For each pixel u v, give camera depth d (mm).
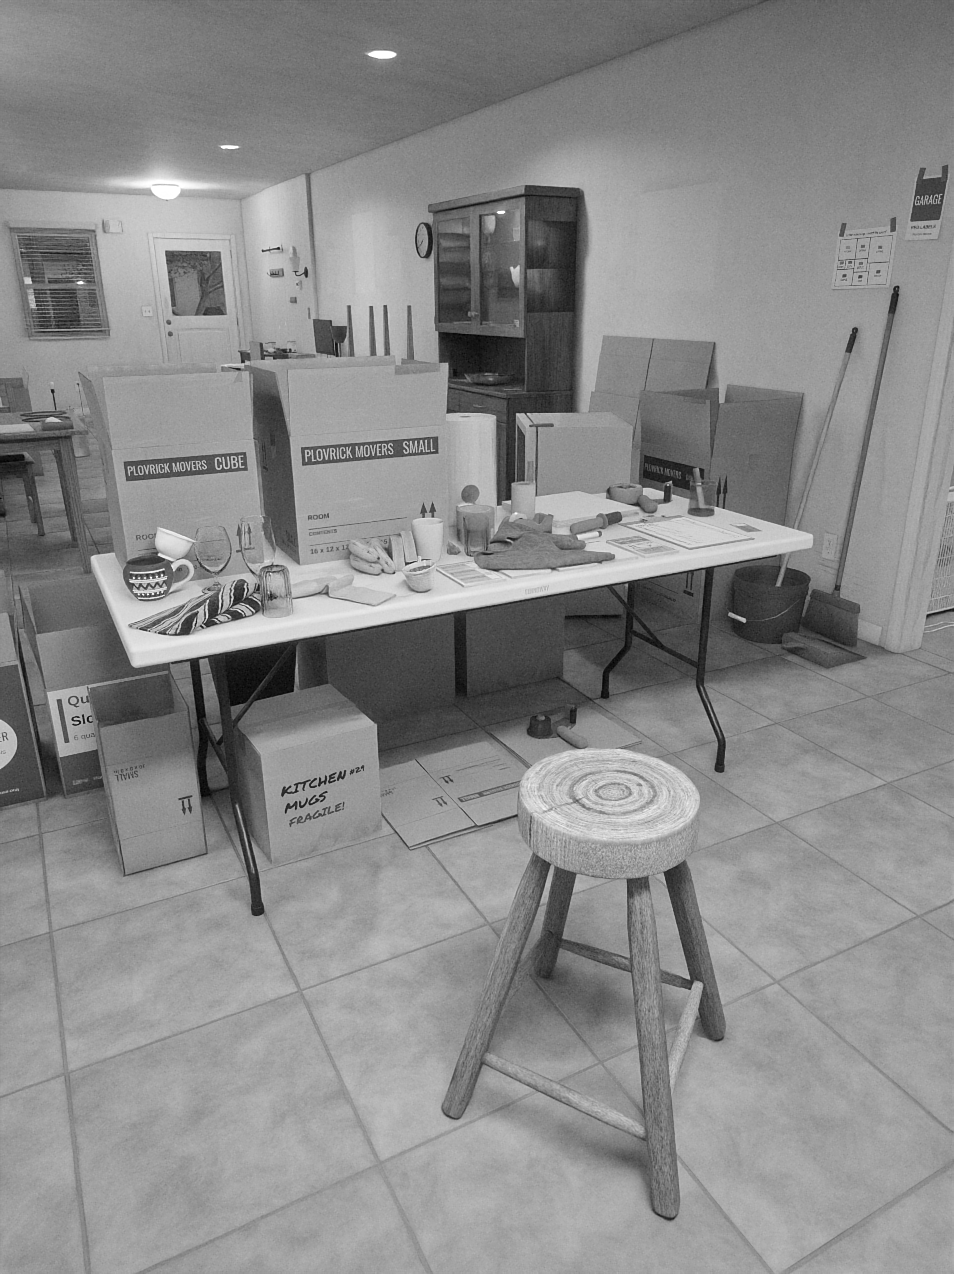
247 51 4393
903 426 3444
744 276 4030
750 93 3829
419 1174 1491
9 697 2465
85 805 2575
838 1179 1480
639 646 3717
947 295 3183
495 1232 1398
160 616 1872
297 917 2107
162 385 1946
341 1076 1680
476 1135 1559
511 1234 1395
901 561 3534
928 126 3158
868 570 3700
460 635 3218
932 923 2078
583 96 4830
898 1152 1526
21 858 2334
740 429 3721
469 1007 1839
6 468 5269
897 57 3218
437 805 2541
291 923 2087
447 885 2219
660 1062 1399
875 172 3370
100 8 3731
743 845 2374
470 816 2484
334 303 8783
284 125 6305
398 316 7475
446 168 6315
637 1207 1436
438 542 2240
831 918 2096
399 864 2301
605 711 3140
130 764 2169
